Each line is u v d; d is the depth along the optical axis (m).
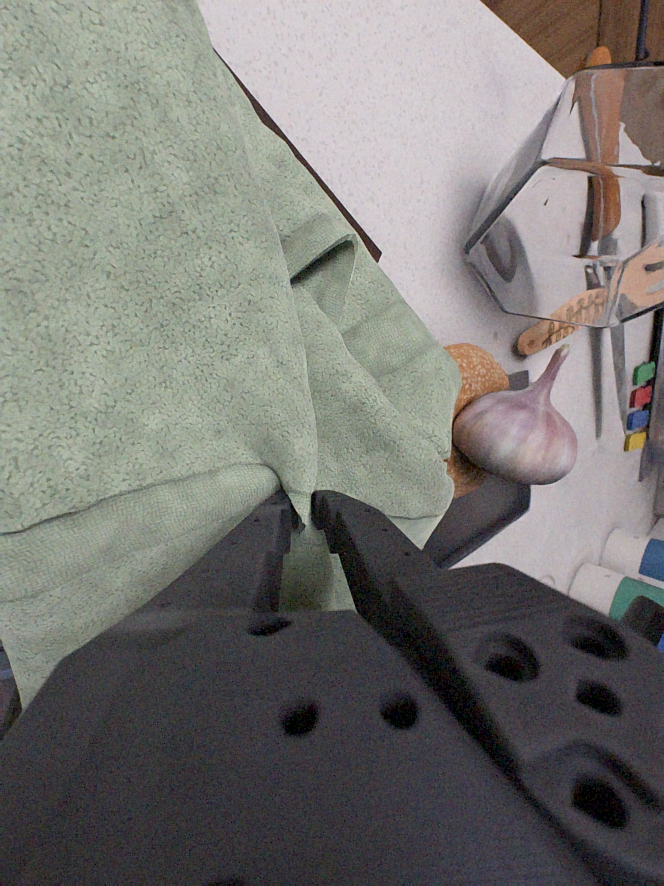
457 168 0.194
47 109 0.064
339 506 0.091
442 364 0.112
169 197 0.076
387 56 0.155
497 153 0.214
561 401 0.328
